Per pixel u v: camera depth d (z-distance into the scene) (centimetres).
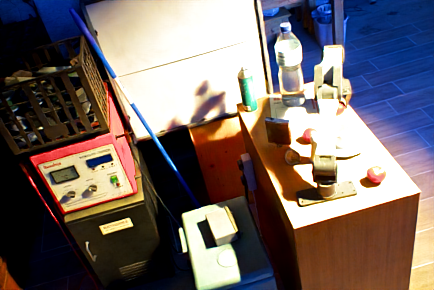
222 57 226.1
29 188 318.7
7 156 299.3
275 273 250.0
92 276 273.8
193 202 291.7
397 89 353.6
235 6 212.4
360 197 156.6
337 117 192.2
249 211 196.1
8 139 185.7
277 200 170.9
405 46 397.9
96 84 196.5
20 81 173.1
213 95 238.6
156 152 353.9
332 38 393.5
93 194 215.0
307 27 455.4
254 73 235.6
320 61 407.1
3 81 190.4
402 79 362.1
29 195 315.1
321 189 155.8
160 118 240.8
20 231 284.3
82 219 217.9
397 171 162.3
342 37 386.9
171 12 208.3
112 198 219.1
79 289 268.4
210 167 268.3
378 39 415.9
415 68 370.0
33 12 482.2
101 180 211.0
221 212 191.5
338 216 152.8
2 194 276.0
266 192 196.6
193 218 199.2
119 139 211.3
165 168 337.0
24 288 276.4
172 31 213.7
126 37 211.2
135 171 232.2
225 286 172.2
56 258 290.7
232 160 268.3
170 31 213.5
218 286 171.7
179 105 238.3
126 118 234.6
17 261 268.5
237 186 281.5
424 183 277.2
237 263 176.6
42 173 202.4
